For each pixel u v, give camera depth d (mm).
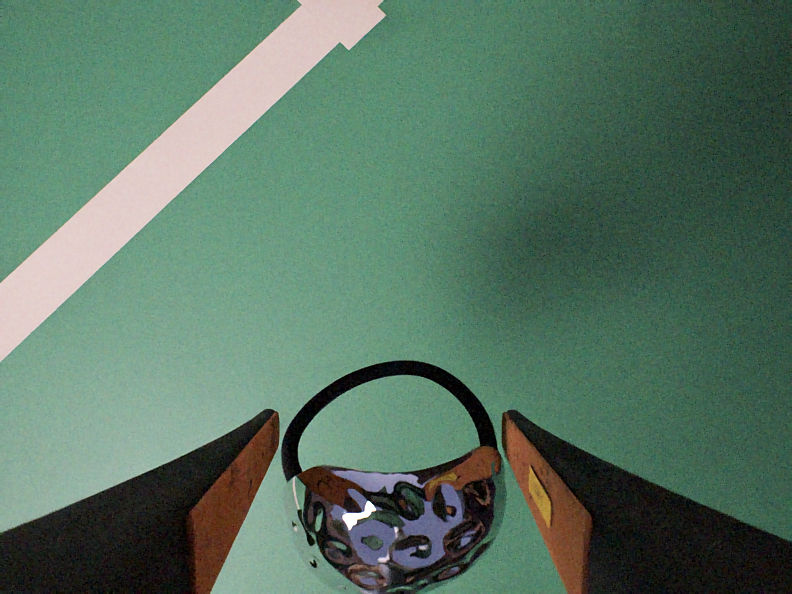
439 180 275
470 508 125
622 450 268
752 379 275
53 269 260
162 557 76
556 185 278
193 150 269
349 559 121
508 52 283
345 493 121
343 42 278
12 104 266
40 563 67
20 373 255
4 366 255
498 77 281
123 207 264
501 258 273
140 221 264
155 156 268
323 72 276
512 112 280
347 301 267
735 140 286
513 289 272
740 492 269
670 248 278
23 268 259
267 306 264
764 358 276
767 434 273
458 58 281
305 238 268
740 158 285
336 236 269
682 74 287
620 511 84
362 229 270
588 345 272
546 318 272
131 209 265
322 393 163
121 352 259
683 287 277
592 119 282
